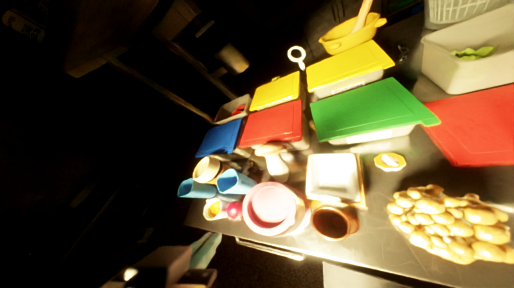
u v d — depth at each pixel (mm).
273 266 984
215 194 475
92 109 1663
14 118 1254
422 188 225
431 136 272
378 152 302
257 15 1568
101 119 1702
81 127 1556
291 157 408
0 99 1226
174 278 112
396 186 254
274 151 303
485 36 333
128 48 455
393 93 282
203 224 425
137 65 2193
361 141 327
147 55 2361
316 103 380
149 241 1152
